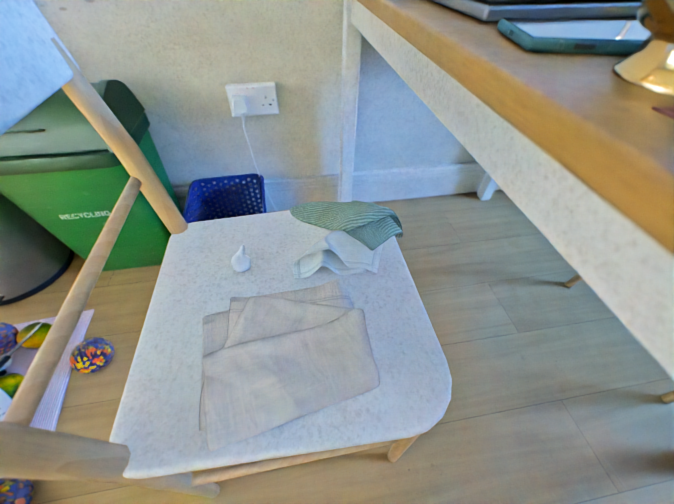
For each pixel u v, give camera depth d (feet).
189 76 2.681
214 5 2.341
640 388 2.503
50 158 2.157
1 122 0.739
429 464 2.128
